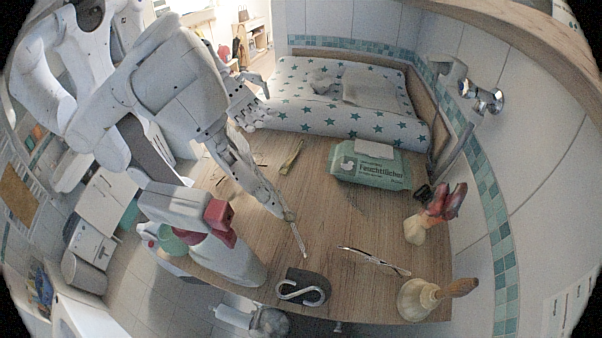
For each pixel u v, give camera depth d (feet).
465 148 1.080
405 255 1.047
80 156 2.189
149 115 0.556
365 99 1.938
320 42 2.490
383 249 1.087
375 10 1.913
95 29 0.677
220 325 2.889
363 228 1.186
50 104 0.417
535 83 0.357
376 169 1.298
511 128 0.598
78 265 2.070
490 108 0.756
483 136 0.867
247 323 1.286
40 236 1.323
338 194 1.356
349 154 1.384
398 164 1.316
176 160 5.768
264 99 1.720
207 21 6.896
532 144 0.440
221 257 0.681
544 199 0.342
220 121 0.711
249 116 1.363
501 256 0.553
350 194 1.353
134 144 1.587
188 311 2.991
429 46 1.655
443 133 1.343
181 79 0.532
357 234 1.162
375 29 2.127
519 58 0.426
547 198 0.323
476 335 0.462
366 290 0.937
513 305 0.333
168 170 2.193
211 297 3.258
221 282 0.975
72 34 0.417
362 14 2.011
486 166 0.825
